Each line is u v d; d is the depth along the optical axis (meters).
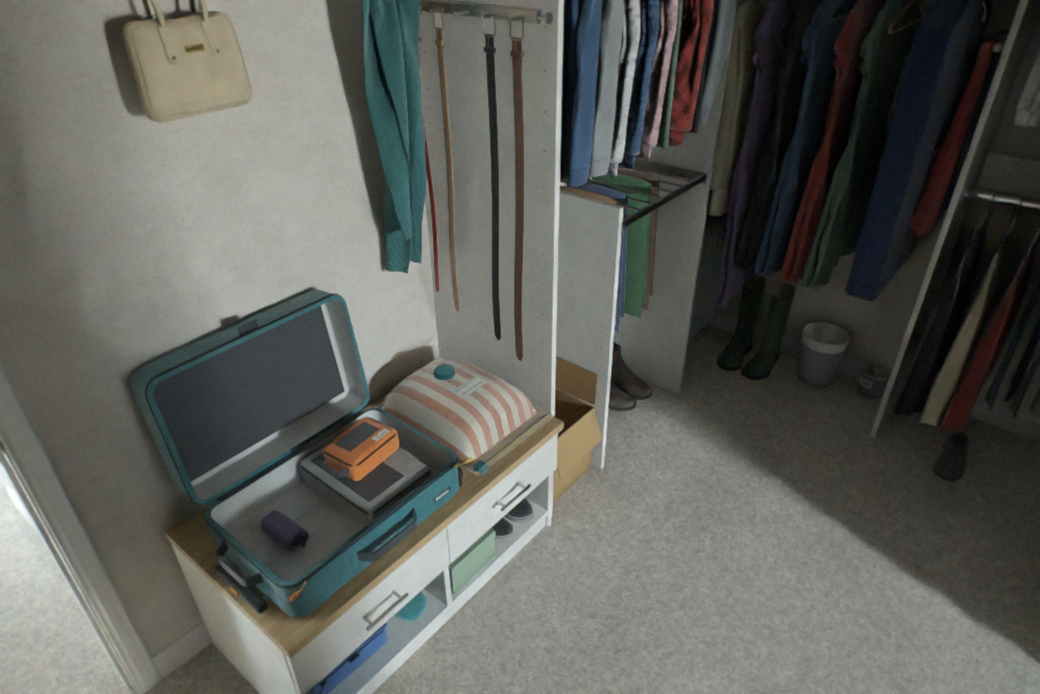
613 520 2.442
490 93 1.719
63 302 1.426
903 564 2.269
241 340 1.667
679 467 2.665
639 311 2.681
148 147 1.452
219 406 1.746
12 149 1.269
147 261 1.532
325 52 1.696
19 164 1.285
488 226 2.003
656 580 2.226
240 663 1.914
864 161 2.469
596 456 2.645
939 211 2.362
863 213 2.724
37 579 2.252
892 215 2.230
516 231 1.876
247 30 1.529
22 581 2.246
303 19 1.623
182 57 1.334
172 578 1.879
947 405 2.517
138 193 1.468
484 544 2.132
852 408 2.961
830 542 2.349
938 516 2.443
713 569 2.260
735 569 2.259
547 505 2.364
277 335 1.829
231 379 1.755
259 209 1.703
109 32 1.325
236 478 1.755
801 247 2.535
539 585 2.214
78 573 1.648
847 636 2.051
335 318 1.932
